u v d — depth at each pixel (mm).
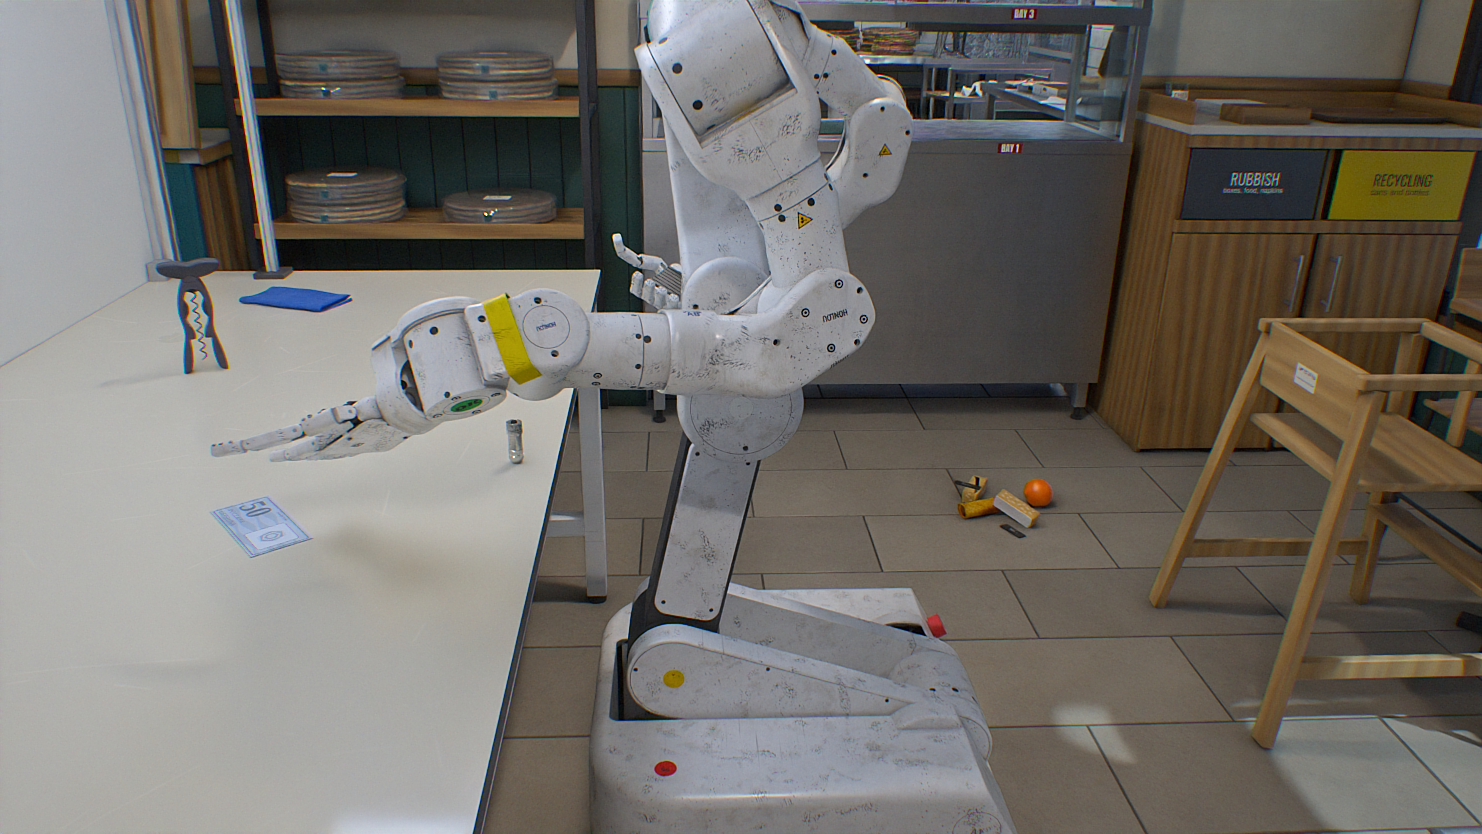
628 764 1408
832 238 1055
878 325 3393
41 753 820
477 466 1320
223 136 3059
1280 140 2967
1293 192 3027
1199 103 3273
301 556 1107
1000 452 3316
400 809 771
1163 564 2468
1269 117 2982
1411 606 2508
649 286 1456
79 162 1859
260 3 3079
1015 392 3813
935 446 3353
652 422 3506
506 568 1091
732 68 1009
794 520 2875
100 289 1925
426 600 1032
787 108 1006
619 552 2701
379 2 3125
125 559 1096
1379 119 3044
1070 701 2158
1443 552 2167
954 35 6917
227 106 2865
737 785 1374
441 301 963
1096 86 4900
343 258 3402
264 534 1147
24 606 1011
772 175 1025
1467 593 2566
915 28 3263
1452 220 3099
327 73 2866
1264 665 2281
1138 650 2328
